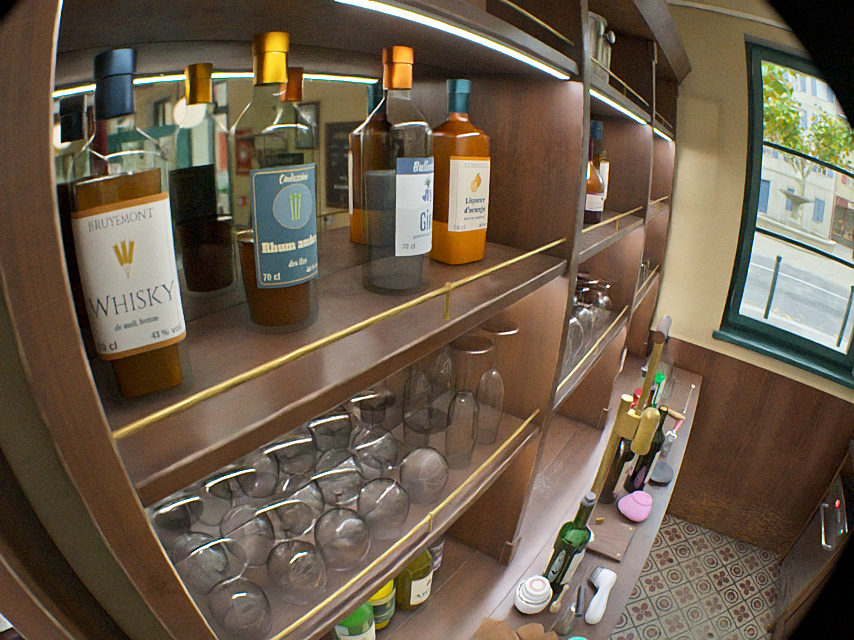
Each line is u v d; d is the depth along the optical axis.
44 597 0.189
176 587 0.259
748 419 1.704
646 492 1.186
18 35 0.103
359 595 0.494
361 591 0.500
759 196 1.460
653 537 1.017
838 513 1.084
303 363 0.376
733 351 1.700
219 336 0.422
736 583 1.557
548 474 1.307
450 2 0.312
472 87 0.685
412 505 0.645
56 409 0.176
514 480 0.903
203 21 0.287
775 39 1.018
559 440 1.459
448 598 0.918
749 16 1.047
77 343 0.180
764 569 1.566
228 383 0.280
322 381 0.351
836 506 1.135
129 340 0.283
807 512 1.473
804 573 1.163
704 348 1.807
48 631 0.173
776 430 1.593
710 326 1.758
